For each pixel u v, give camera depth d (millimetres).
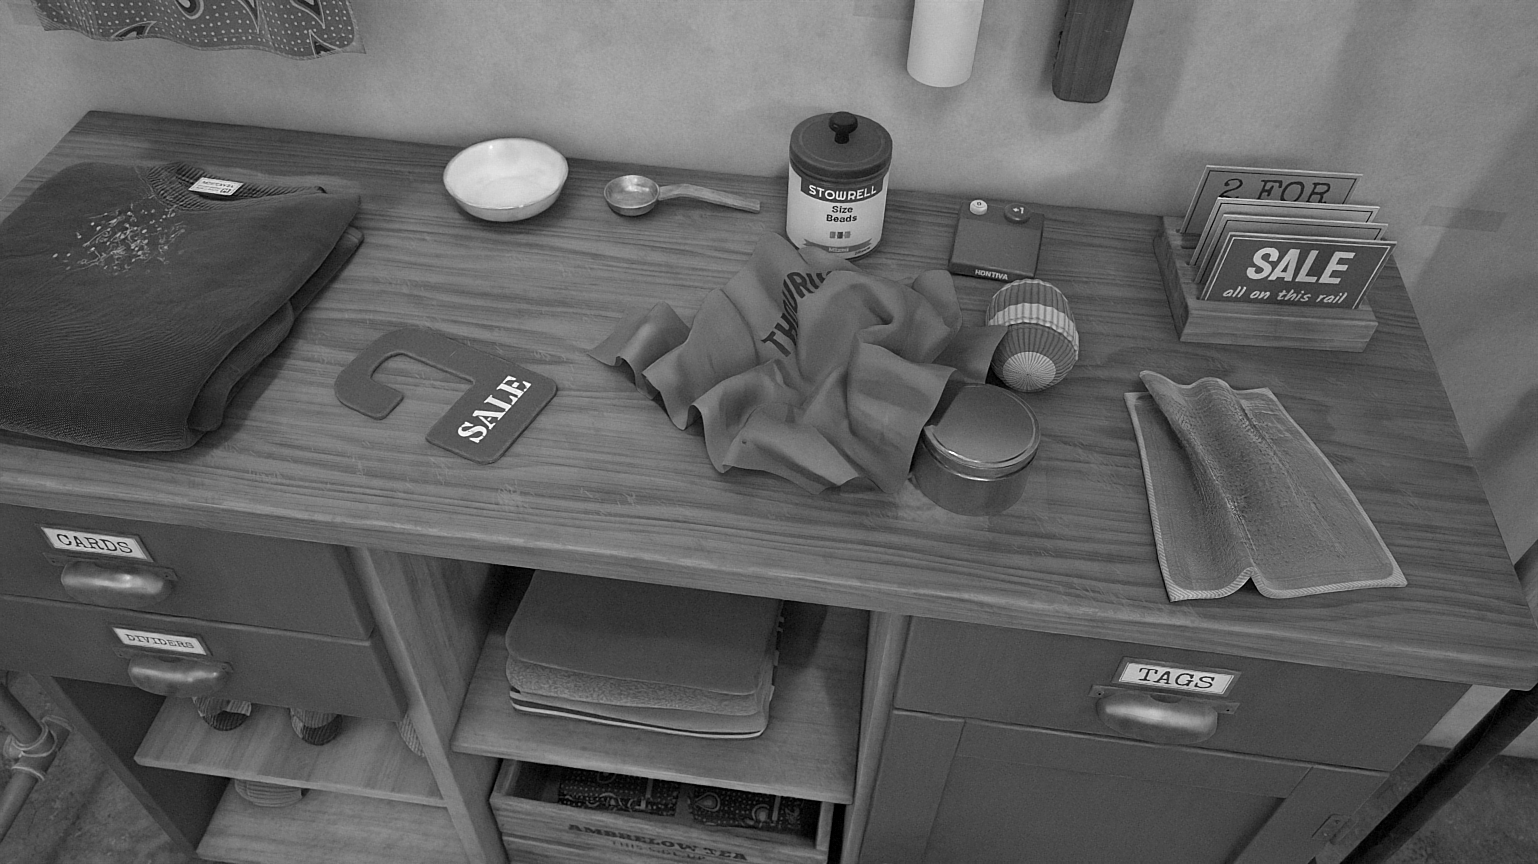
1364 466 808
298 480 773
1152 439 813
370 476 777
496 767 1241
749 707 1016
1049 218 995
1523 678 711
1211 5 866
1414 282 1024
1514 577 746
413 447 796
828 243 929
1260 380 865
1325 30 869
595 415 821
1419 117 910
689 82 971
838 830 1370
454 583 1032
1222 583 725
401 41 977
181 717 1218
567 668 1022
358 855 1334
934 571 736
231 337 799
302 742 1202
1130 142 959
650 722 1033
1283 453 806
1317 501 779
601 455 795
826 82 954
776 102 974
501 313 892
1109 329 899
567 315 893
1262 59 892
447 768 1080
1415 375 873
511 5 940
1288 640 714
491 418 810
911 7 897
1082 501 779
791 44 933
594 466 788
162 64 1025
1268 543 753
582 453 796
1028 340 810
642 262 939
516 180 999
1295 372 872
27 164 1131
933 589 727
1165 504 772
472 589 1087
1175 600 724
